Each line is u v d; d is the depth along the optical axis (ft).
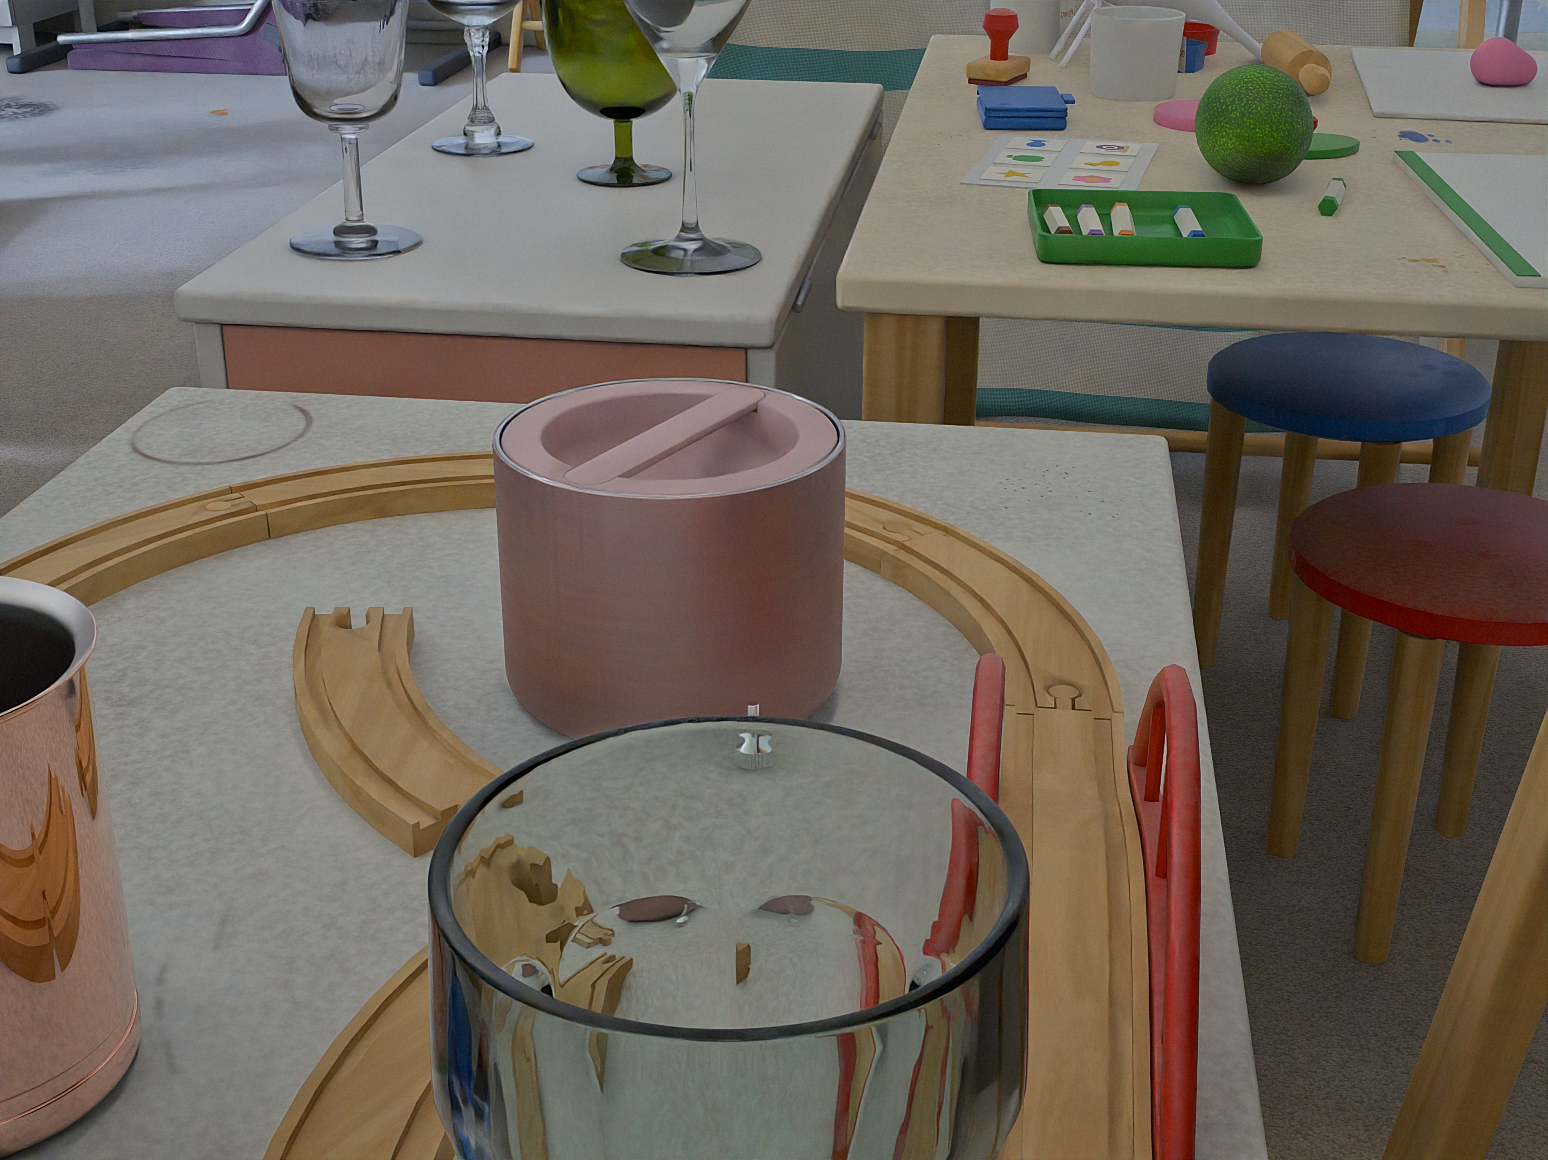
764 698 2.142
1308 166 4.033
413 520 2.784
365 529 2.753
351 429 3.127
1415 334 3.190
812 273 3.915
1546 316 3.147
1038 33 5.266
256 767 2.140
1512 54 4.735
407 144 4.643
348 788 2.056
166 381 7.660
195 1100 1.633
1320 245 3.447
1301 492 5.563
